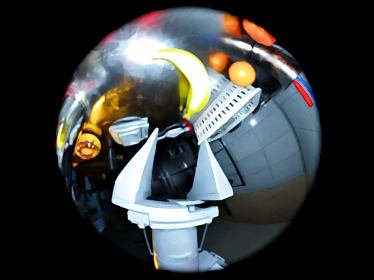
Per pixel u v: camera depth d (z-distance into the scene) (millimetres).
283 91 133
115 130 122
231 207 840
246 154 662
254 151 582
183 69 81
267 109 392
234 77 118
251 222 441
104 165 587
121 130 129
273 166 395
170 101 171
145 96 121
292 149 215
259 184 514
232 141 785
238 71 96
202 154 96
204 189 75
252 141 590
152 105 152
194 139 1305
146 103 137
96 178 1156
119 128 127
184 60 66
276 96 242
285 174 256
